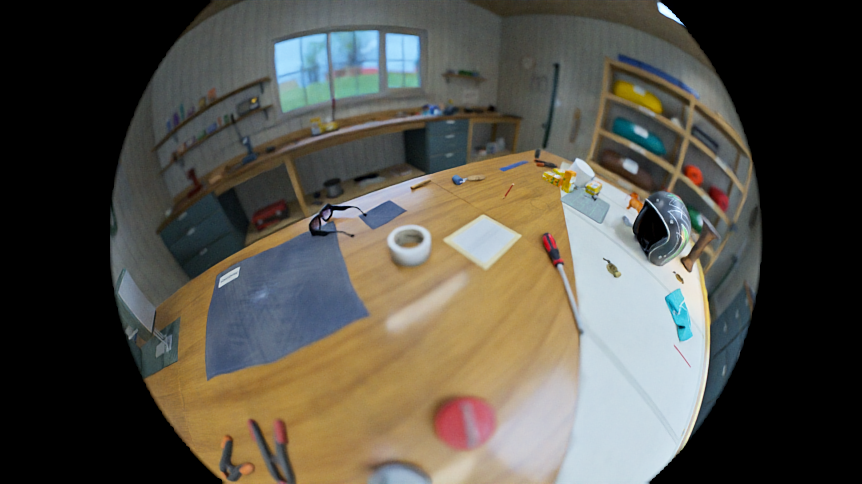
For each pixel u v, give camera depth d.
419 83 2.243
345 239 0.553
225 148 1.153
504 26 2.047
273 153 1.262
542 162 1.103
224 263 0.445
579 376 0.250
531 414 0.215
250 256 0.482
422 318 0.373
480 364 0.299
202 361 0.178
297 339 0.309
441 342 0.334
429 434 0.204
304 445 0.148
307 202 1.974
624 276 0.421
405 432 0.205
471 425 0.170
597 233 0.579
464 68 2.384
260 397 0.191
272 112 1.348
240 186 1.491
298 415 0.192
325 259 0.488
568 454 0.132
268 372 0.239
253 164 1.121
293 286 0.412
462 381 0.276
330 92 1.676
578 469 0.095
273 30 0.718
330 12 0.946
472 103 2.893
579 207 0.708
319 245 0.530
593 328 0.322
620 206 0.757
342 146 2.123
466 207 0.683
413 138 2.361
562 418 0.195
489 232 0.576
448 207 0.682
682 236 0.302
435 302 0.402
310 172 2.035
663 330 0.253
